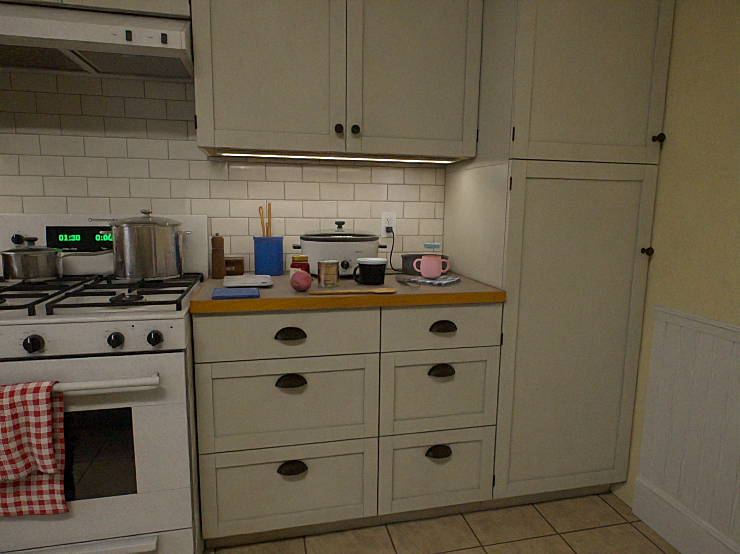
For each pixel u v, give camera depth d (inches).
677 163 64.82
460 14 68.79
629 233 68.38
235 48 62.78
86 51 59.04
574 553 64.53
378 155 71.28
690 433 63.45
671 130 65.66
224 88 63.21
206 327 56.66
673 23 64.99
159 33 55.93
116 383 48.58
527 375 68.10
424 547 65.29
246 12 62.43
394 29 67.02
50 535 51.65
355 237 71.75
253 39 63.11
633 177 66.79
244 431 59.94
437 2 67.80
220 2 61.57
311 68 65.30
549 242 65.68
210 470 59.39
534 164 63.08
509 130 62.57
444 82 69.76
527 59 60.67
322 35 64.98
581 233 66.60
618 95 64.68
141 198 74.38
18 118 69.07
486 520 71.10
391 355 62.56
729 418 58.04
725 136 58.02
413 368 63.90
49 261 62.88
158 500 53.74
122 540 53.47
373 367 62.24
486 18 68.27
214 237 70.44
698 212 61.84
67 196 72.06
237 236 78.51
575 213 65.91
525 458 70.16
